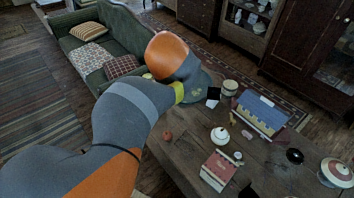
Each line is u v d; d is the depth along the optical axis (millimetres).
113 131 336
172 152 1145
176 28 3724
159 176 1798
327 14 1828
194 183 1026
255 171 1075
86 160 304
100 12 2666
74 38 2580
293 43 2196
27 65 2877
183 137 1215
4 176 284
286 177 1055
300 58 2212
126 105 370
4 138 2039
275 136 1190
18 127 2135
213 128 1265
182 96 485
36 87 2564
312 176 1061
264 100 1160
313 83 2245
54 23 2480
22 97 2439
